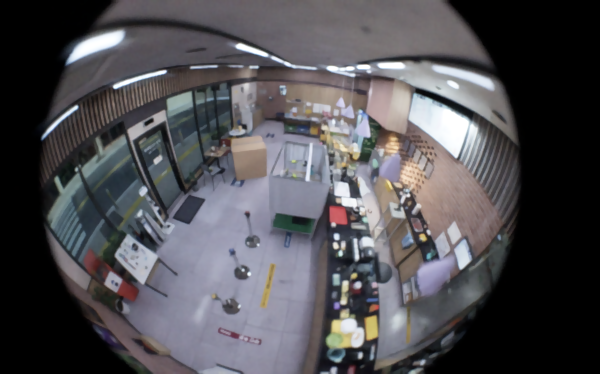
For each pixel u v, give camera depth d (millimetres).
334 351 834
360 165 5573
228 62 3730
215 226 3280
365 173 5156
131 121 1865
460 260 876
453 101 1291
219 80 4564
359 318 1145
